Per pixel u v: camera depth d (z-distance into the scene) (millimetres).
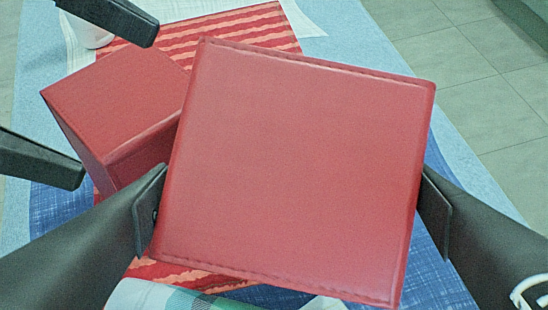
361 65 460
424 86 161
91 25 472
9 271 102
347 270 154
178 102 284
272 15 516
